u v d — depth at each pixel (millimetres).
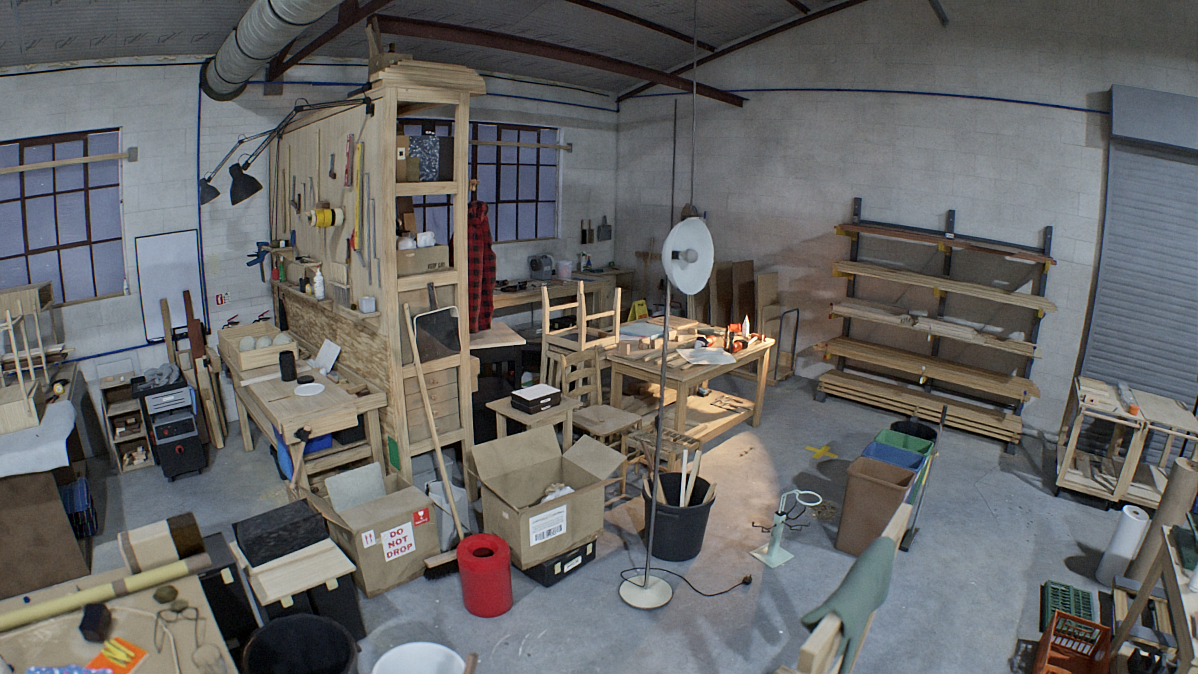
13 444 1917
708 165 6764
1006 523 3232
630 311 7230
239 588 1771
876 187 5392
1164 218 3291
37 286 2680
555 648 2437
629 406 4934
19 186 2785
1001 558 2862
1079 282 4052
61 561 2123
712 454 4501
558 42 5547
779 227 6284
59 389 2625
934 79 4668
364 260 3063
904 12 4674
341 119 3068
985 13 4087
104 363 3568
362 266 3095
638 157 7466
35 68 2579
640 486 3999
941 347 5200
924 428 3705
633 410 4852
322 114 3328
